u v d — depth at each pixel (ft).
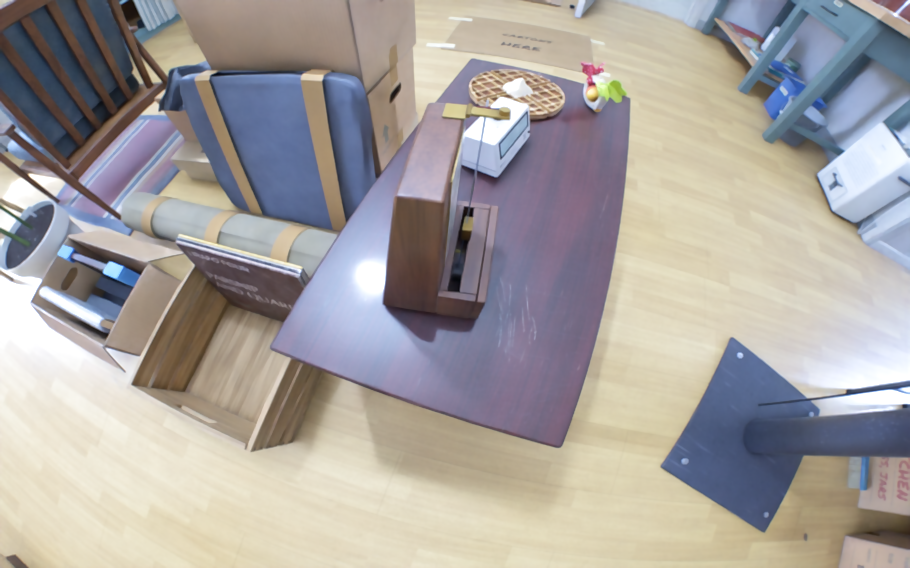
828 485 2.047
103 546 1.985
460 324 1.295
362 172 2.548
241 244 2.827
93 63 2.333
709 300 2.995
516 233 1.458
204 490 2.335
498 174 1.552
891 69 1.935
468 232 1.080
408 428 2.595
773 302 2.966
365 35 1.759
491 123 1.443
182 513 2.229
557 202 1.530
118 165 3.969
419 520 2.284
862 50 1.985
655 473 2.353
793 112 3.421
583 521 2.227
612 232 1.461
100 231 2.711
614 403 2.629
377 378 1.215
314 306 1.332
